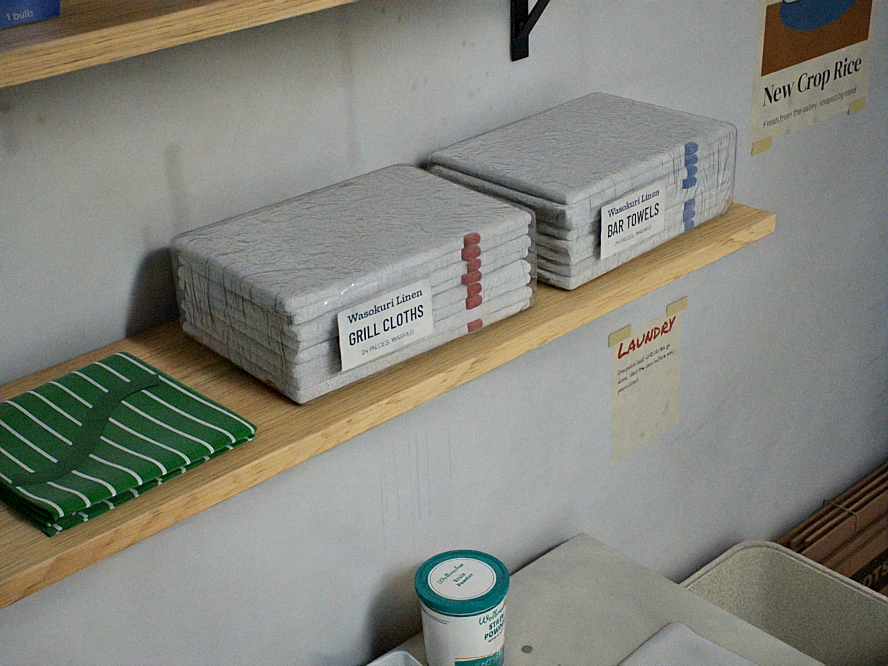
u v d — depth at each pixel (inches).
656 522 80.45
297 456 43.40
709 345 78.09
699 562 85.56
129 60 46.82
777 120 75.27
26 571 37.73
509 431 68.01
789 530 92.63
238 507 57.12
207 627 58.16
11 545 38.80
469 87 58.33
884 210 87.07
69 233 47.42
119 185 48.16
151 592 55.36
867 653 82.77
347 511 61.79
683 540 83.30
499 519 69.82
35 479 41.00
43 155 45.78
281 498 58.67
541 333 49.86
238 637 59.64
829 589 83.40
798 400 87.50
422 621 62.30
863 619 82.15
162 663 57.06
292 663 62.60
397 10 54.23
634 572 69.64
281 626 61.29
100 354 49.13
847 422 93.30
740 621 65.88
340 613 63.75
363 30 53.38
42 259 47.03
